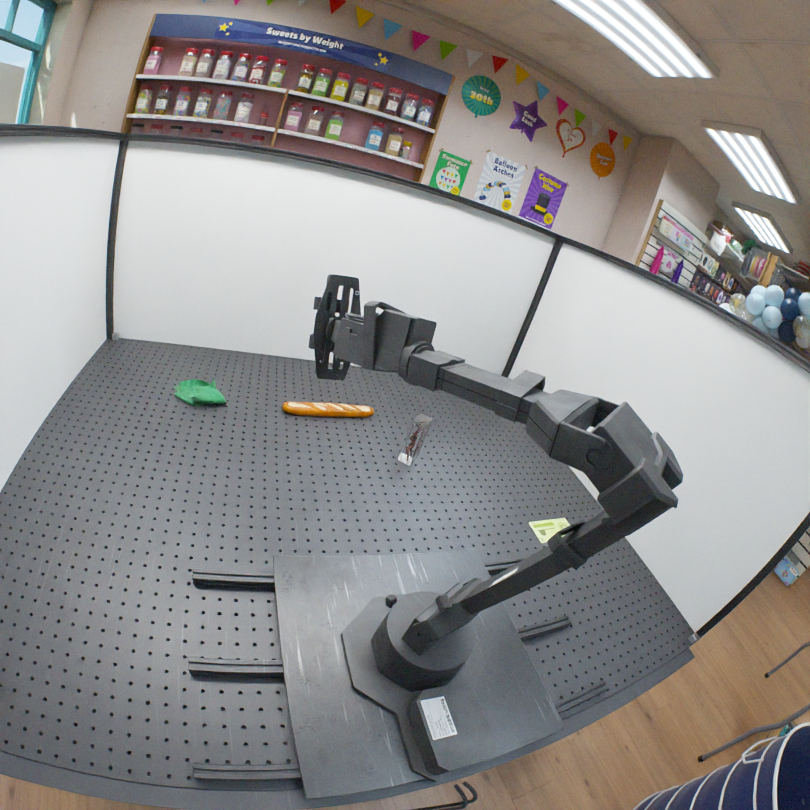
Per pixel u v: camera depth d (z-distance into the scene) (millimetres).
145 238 905
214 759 299
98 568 454
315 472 824
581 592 713
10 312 460
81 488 557
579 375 1149
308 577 569
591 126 3021
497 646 541
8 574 353
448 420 1184
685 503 759
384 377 1308
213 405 906
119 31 1488
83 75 1571
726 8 801
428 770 335
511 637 561
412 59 2358
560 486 1041
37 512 469
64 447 611
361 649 478
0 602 311
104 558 473
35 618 330
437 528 783
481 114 2750
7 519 422
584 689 491
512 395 313
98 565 458
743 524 607
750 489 608
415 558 666
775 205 2686
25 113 1329
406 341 389
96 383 812
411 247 1152
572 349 1186
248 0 1723
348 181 997
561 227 3565
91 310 845
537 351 1349
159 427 774
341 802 300
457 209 1121
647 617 675
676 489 790
